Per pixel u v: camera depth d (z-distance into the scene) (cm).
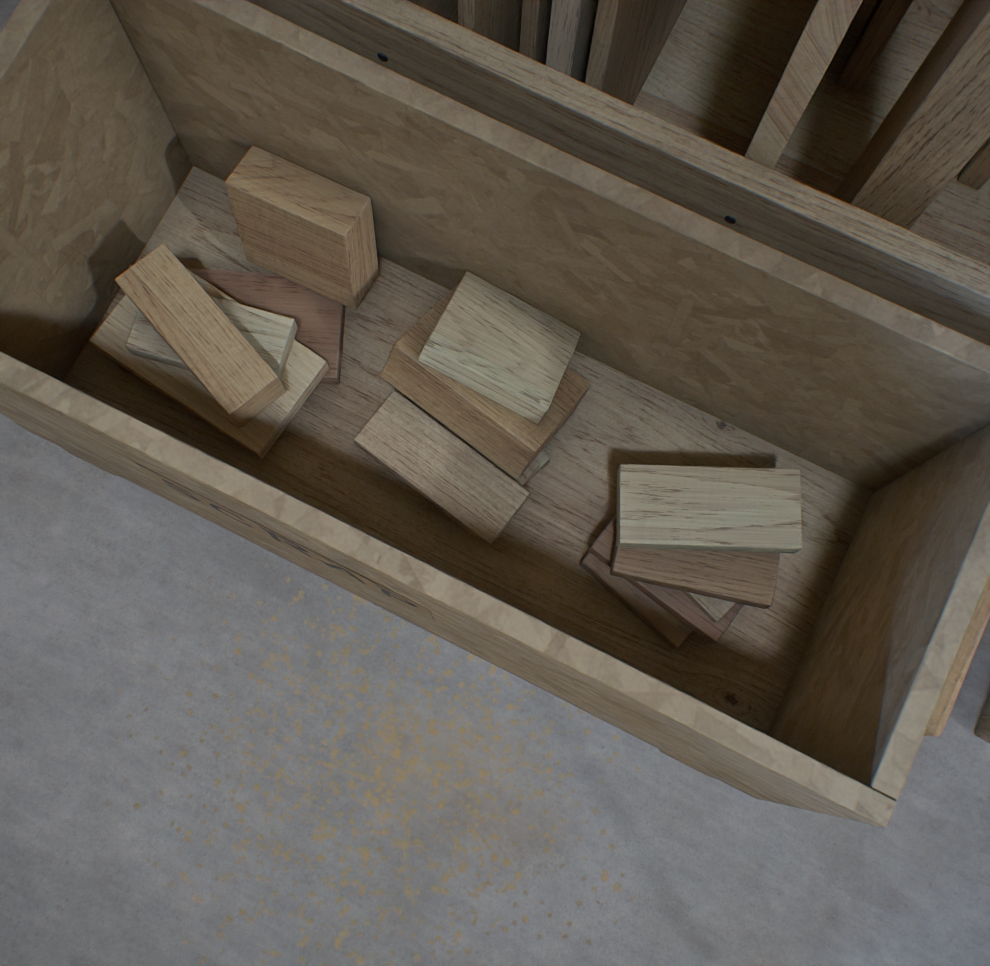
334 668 90.5
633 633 87.6
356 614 91.4
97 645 90.6
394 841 87.9
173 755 89.0
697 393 88.2
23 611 91.0
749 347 76.2
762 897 87.5
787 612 88.2
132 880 87.1
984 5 55.6
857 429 80.3
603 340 87.2
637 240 69.7
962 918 87.5
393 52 71.5
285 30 68.4
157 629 90.9
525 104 69.7
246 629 91.0
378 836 88.0
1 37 68.0
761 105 95.5
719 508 80.8
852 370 72.3
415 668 90.6
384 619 91.3
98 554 92.0
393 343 92.1
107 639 90.7
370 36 71.1
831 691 75.0
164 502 93.0
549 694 90.3
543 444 84.4
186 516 92.8
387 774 88.9
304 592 91.7
